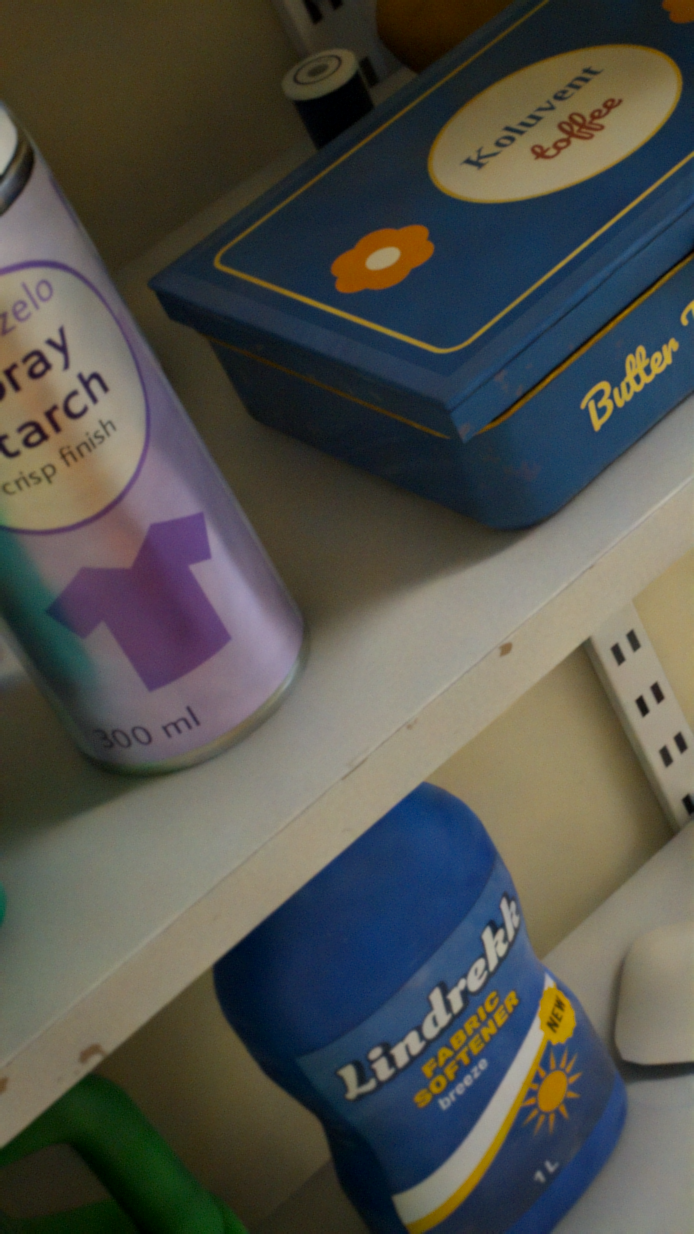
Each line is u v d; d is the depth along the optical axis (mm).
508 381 615
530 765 1039
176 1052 964
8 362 546
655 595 1056
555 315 620
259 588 615
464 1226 915
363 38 864
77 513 569
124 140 831
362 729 606
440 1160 898
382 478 677
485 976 887
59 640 590
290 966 834
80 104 817
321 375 650
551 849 1062
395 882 850
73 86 813
